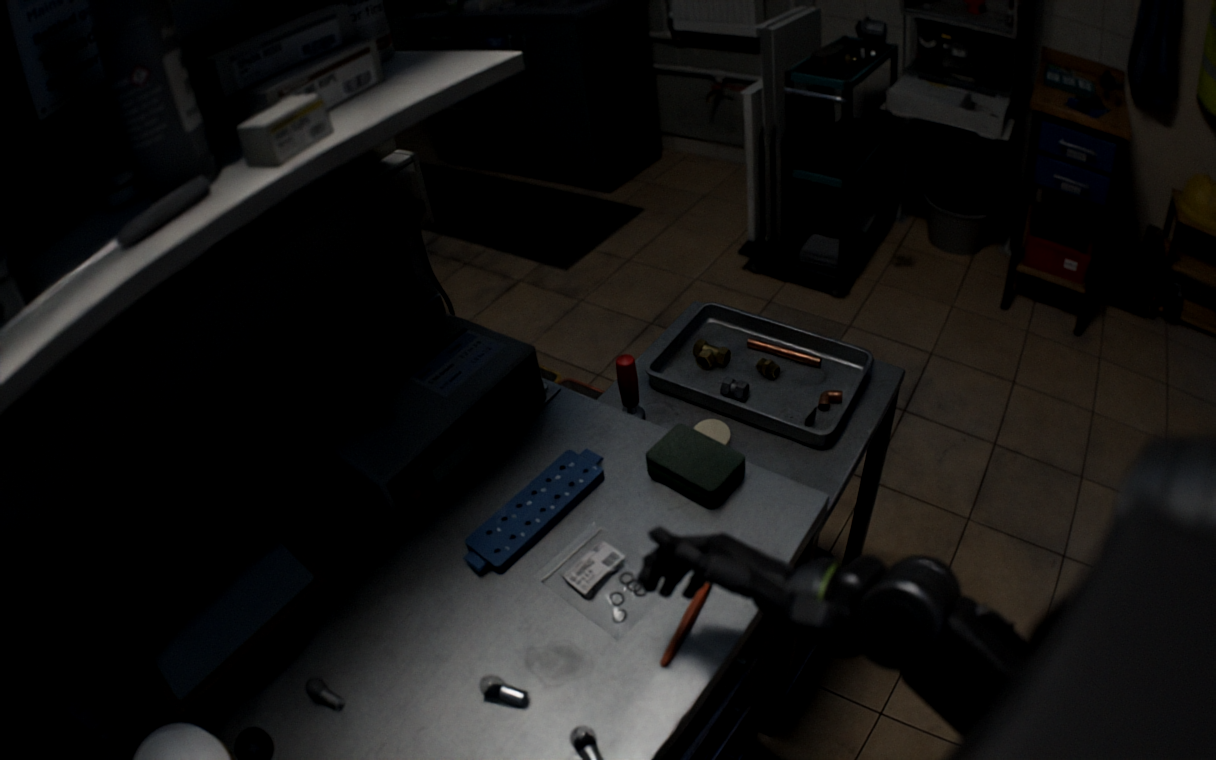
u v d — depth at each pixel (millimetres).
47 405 553
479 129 3367
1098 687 107
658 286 2596
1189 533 127
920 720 1272
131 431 632
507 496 806
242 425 801
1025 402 1914
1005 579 1488
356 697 621
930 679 409
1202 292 2093
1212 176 1822
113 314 380
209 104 554
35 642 490
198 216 433
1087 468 1679
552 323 2504
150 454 696
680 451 783
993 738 107
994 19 1933
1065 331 2127
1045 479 1686
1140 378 1895
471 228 3124
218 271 693
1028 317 2211
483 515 789
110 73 387
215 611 690
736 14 2667
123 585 671
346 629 685
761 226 2481
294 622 694
